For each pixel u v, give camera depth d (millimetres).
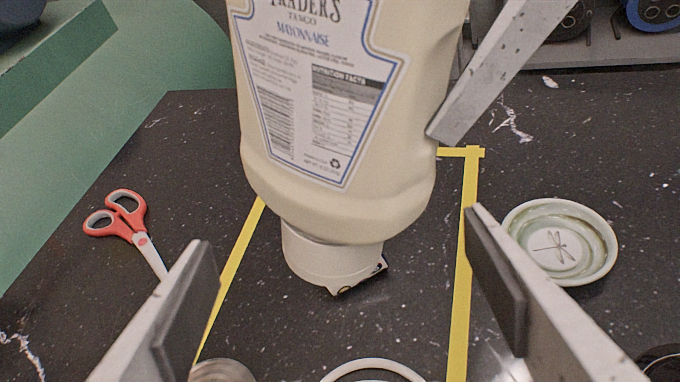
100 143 954
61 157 890
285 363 404
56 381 439
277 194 155
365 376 382
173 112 742
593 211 420
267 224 526
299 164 143
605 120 530
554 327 62
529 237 432
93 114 967
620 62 1731
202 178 608
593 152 500
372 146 127
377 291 435
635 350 353
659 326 361
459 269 433
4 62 883
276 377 397
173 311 80
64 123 922
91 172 922
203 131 686
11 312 513
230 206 559
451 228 469
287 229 169
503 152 528
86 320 483
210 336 439
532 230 436
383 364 378
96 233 562
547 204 440
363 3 104
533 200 443
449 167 529
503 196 483
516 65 130
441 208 489
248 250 504
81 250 560
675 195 441
